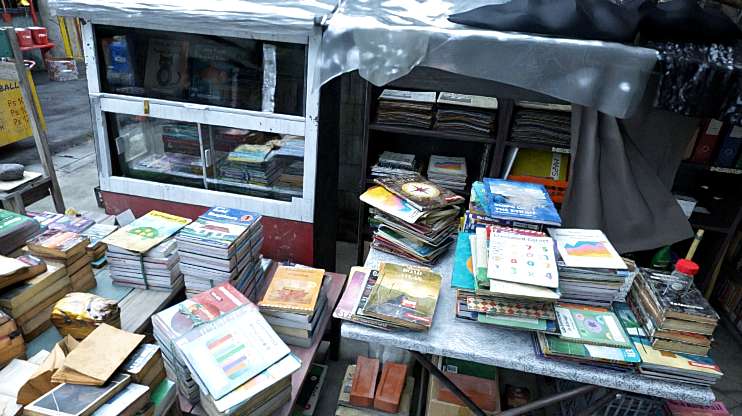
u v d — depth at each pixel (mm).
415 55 2089
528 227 1729
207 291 1564
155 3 1865
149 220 1847
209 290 1569
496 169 2289
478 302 1402
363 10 2716
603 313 1468
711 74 1568
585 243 1613
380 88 2500
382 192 1804
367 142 2359
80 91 6597
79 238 1624
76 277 1644
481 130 2244
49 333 1510
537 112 2165
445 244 1819
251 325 1429
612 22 1651
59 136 4888
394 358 2058
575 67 1989
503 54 2014
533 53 1992
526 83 2055
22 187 2058
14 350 1355
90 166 4234
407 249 1799
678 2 1866
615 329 1404
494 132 2341
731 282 2695
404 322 1398
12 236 1620
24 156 4342
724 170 2079
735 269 2659
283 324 1631
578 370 1362
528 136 2221
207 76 2253
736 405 2201
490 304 1395
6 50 1911
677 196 2269
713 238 2317
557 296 1282
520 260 1390
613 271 1462
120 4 1836
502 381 2239
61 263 1594
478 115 2217
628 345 1343
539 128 2196
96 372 1143
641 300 1467
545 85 2035
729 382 2333
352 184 3103
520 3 1735
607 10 1703
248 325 1426
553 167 2465
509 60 2022
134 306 1656
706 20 1818
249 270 1825
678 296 1383
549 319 1399
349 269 3014
